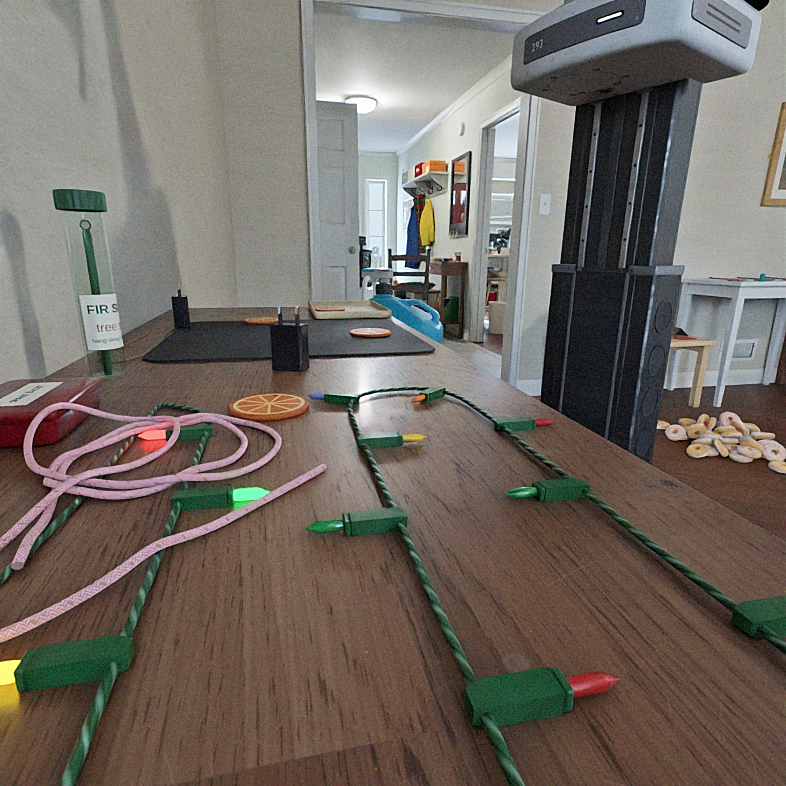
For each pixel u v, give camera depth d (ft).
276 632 0.547
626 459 1.013
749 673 0.502
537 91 2.751
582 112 3.035
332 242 13.988
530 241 10.182
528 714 0.445
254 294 9.328
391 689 0.477
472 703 0.440
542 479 0.919
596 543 0.719
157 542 0.662
